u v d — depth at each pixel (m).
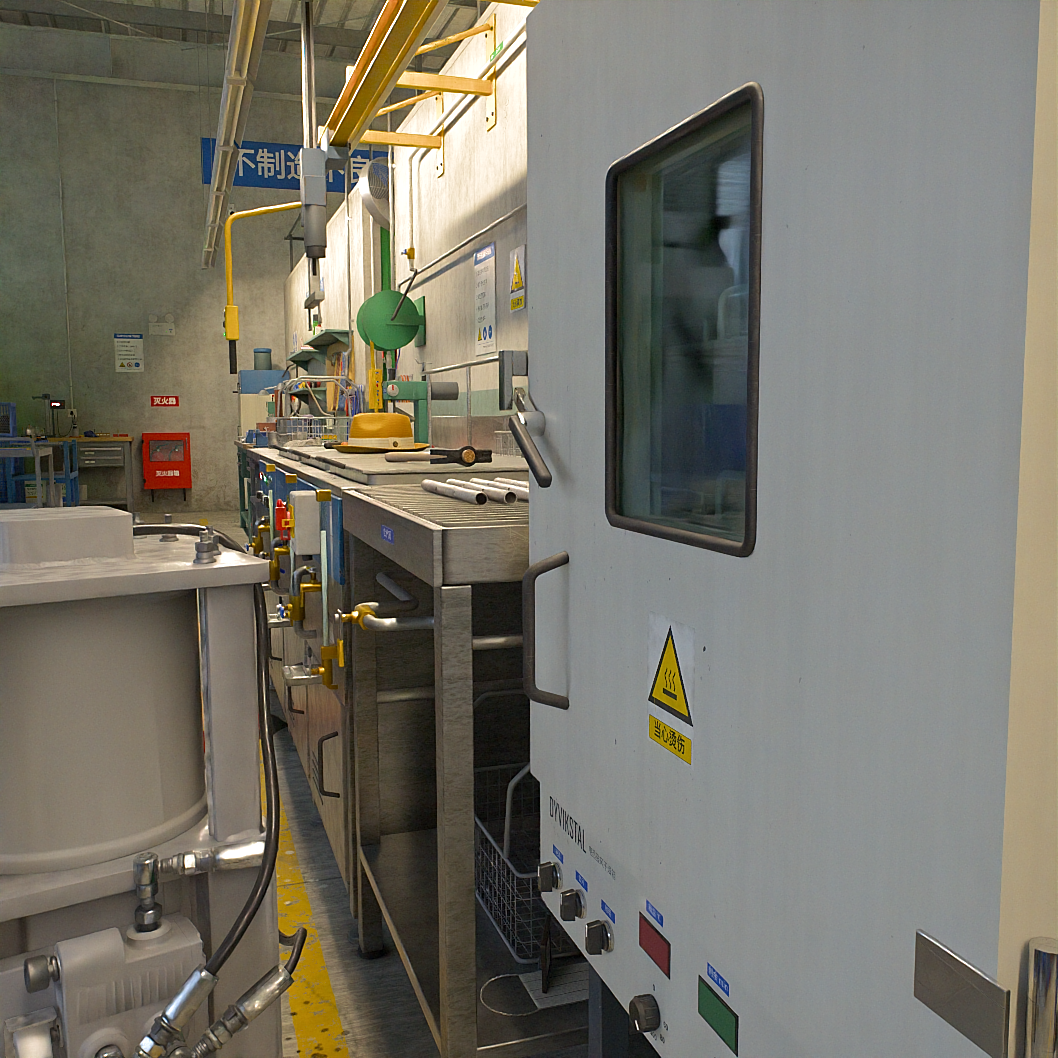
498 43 3.901
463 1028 1.327
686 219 1.159
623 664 0.976
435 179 4.912
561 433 1.110
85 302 11.372
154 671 1.312
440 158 4.773
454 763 1.287
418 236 5.300
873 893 0.627
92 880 1.226
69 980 1.170
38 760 1.237
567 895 1.127
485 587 2.070
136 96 11.331
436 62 11.690
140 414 11.664
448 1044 1.323
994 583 0.523
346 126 4.060
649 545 0.910
